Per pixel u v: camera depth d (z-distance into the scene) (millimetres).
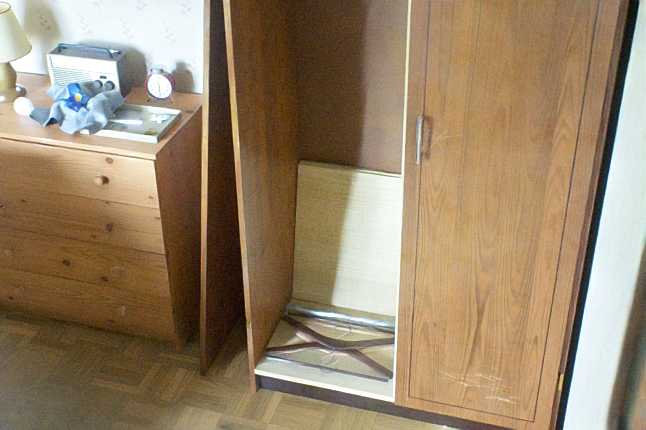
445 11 2145
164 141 2861
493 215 2392
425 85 2258
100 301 3205
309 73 2968
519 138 2256
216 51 2505
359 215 3113
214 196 2776
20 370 3167
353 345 3020
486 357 2644
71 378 3128
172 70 3153
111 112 2933
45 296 3278
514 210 2365
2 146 2967
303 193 3149
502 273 2477
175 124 2958
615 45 2089
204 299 2935
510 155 2287
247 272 2781
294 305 3227
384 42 2833
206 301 2942
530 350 2583
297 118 3043
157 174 2851
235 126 2518
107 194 2937
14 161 2985
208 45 2445
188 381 3104
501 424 2760
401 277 2587
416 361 2732
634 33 2087
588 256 2832
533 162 2278
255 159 2695
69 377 3132
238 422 2940
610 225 1884
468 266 2499
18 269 3251
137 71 3199
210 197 2742
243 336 3295
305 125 3074
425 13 2163
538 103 2194
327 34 2877
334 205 3129
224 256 3021
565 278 2425
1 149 2975
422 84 2260
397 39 2814
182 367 3163
